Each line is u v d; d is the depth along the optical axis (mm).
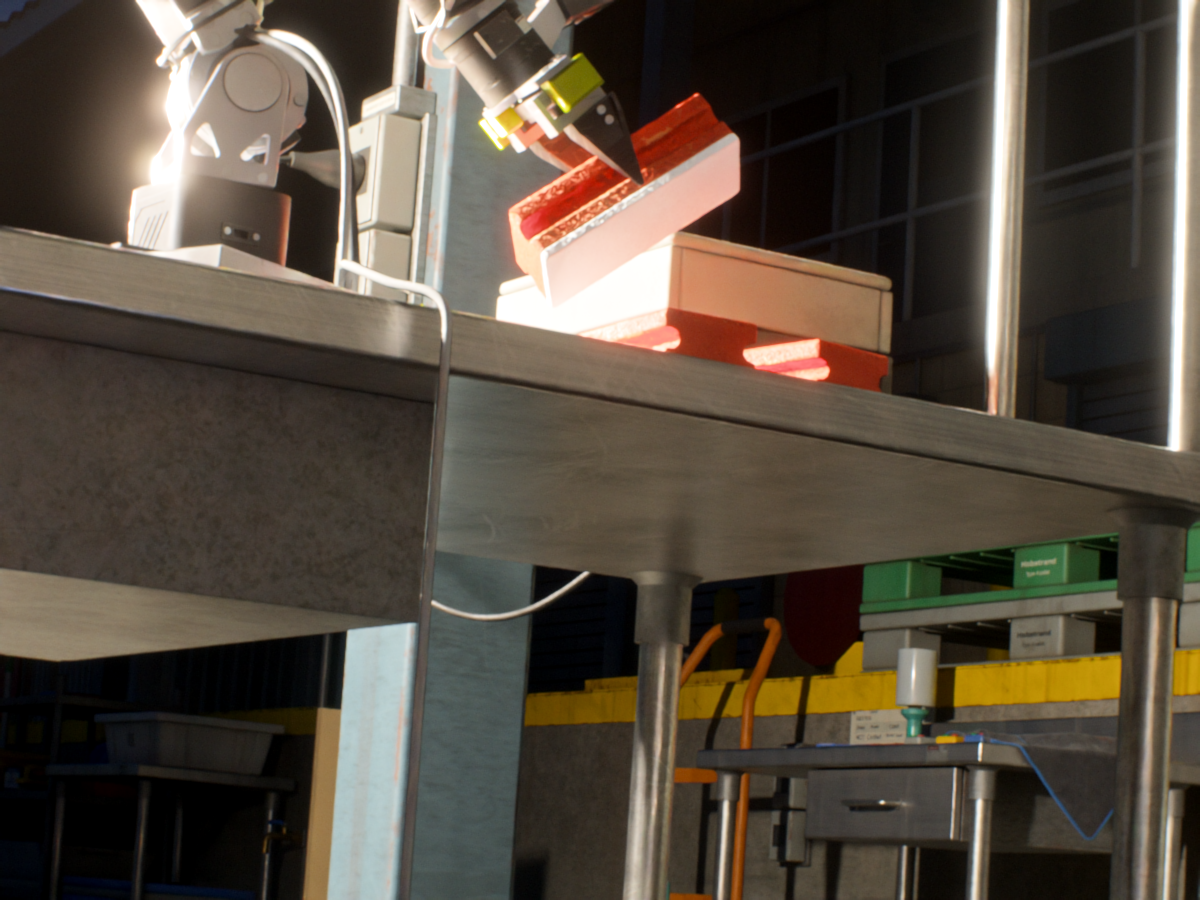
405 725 2695
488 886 2722
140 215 1698
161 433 1605
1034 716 5661
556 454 1858
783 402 1722
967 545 2156
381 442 1679
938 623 6080
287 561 1638
